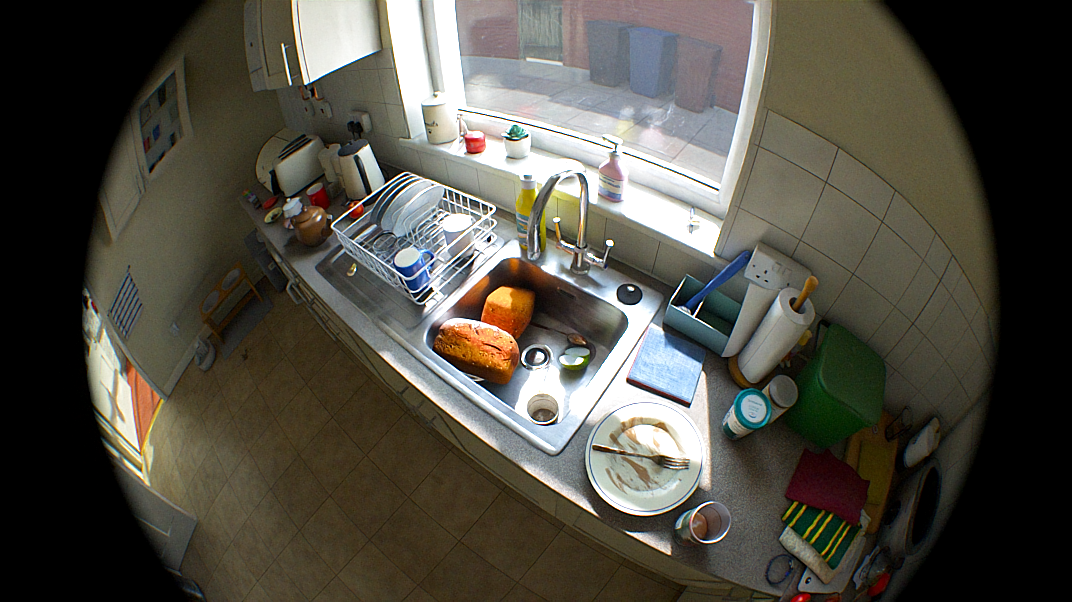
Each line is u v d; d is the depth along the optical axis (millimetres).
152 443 1254
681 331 849
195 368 1790
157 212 1153
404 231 1055
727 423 672
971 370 270
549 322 1099
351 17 745
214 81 1103
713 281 791
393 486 1461
